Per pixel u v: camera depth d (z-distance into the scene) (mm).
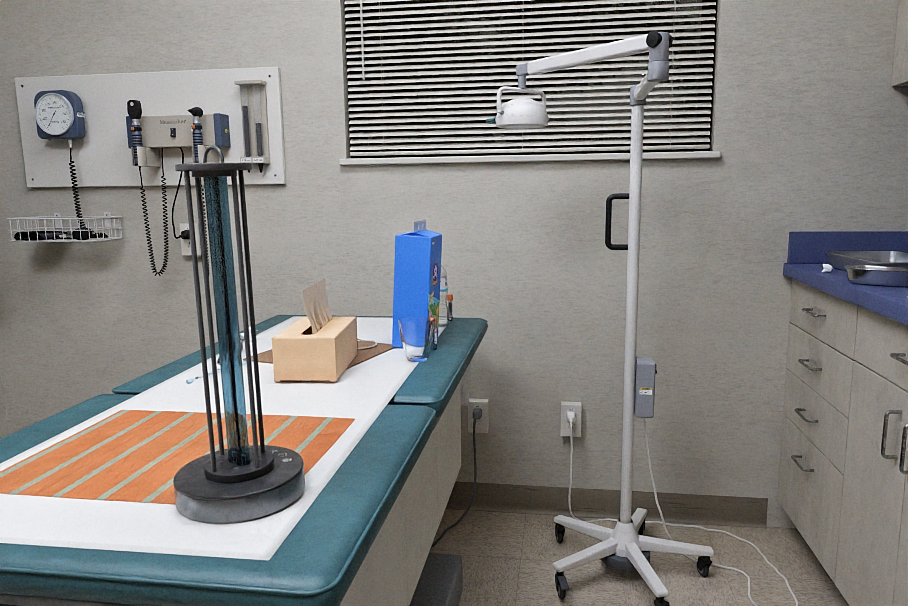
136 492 890
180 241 2467
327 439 1069
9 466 980
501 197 2264
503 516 2403
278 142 2327
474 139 2261
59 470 963
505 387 2370
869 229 2106
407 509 1206
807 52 2051
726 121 2118
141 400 1285
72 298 2573
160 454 1017
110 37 2380
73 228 2524
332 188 2347
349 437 1079
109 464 982
